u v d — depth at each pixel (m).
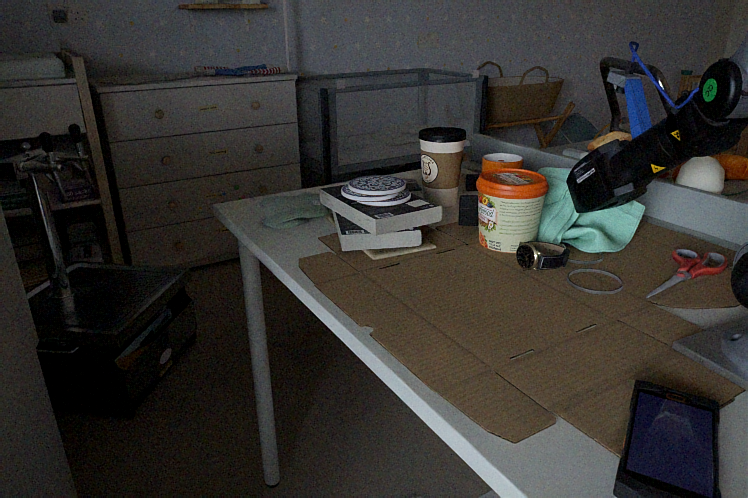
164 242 2.438
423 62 3.296
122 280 1.857
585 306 0.743
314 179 3.178
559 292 0.780
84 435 1.599
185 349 1.939
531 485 0.467
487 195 0.887
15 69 1.890
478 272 0.842
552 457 0.496
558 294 0.775
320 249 0.935
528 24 3.609
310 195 1.165
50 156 1.525
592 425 0.530
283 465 1.487
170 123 2.290
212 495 1.396
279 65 2.860
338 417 1.661
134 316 1.627
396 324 0.704
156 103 2.238
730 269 0.849
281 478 1.446
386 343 0.663
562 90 3.961
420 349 0.651
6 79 1.891
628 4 4.020
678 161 0.759
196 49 2.633
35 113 1.916
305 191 1.239
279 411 1.688
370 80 3.121
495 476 0.487
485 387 0.585
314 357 1.951
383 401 1.728
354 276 0.832
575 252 0.908
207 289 2.437
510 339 0.669
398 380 0.607
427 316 0.722
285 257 0.906
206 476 1.454
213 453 1.529
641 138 0.787
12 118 1.887
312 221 1.061
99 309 1.678
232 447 1.550
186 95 2.287
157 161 2.313
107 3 2.391
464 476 1.447
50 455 0.966
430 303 0.753
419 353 0.644
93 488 1.420
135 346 1.705
